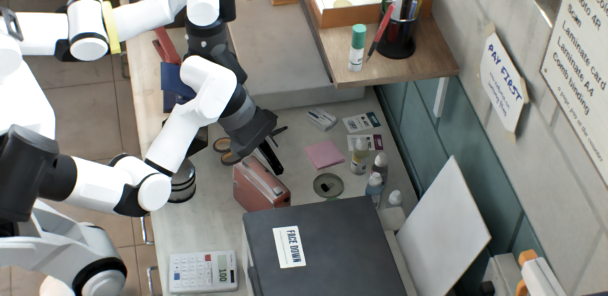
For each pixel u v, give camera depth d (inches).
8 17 68.81
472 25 69.70
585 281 56.81
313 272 72.11
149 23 78.45
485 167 70.84
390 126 94.44
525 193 64.16
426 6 75.10
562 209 58.85
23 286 115.01
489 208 71.08
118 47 79.10
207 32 79.21
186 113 74.17
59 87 139.95
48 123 70.58
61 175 66.88
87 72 142.41
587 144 52.55
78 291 89.46
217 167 88.72
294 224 75.29
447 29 74.98
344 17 74.07
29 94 70.20
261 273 71.84
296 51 96.54
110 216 123.26
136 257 118.95
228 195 86.39
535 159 61.88
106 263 88.85
